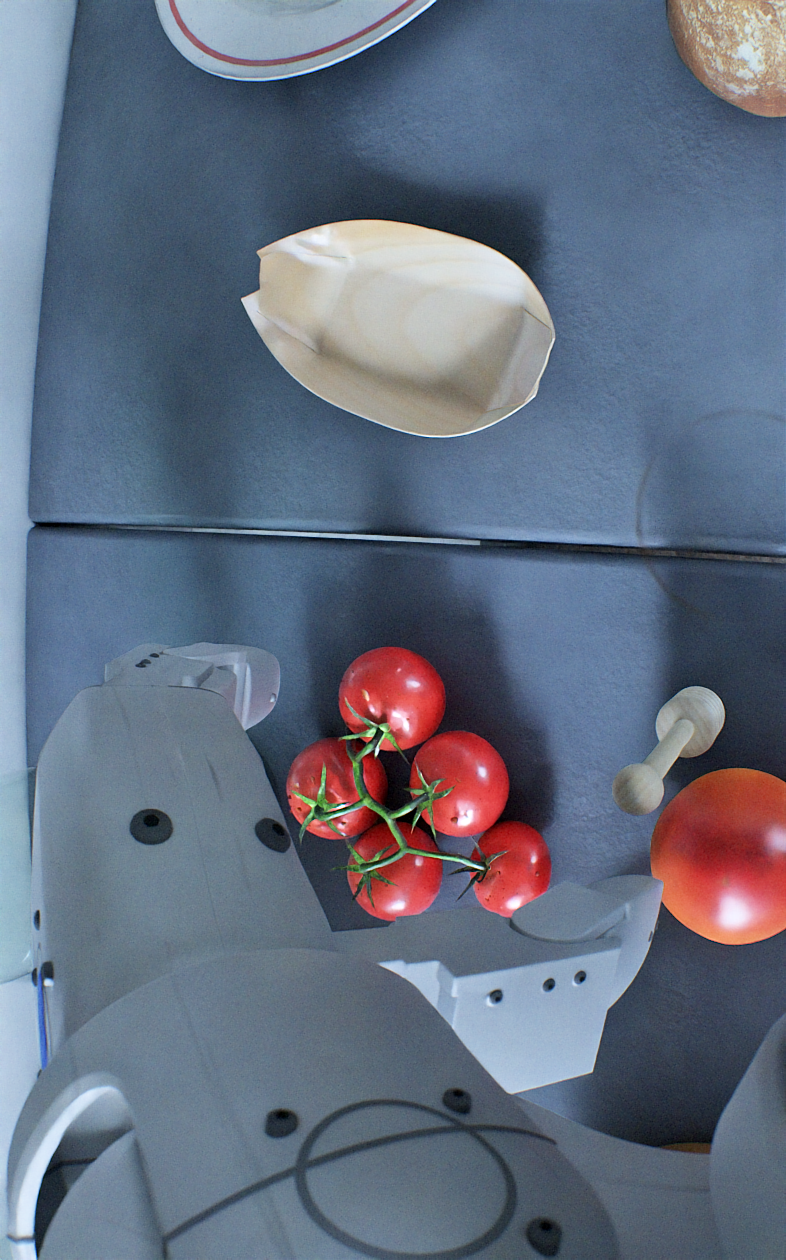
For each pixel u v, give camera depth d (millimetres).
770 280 263
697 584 282
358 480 346
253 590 375
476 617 323
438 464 328
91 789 114
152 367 401
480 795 292
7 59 404
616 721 298
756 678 273
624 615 295
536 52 298
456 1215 52
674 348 281
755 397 269
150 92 400
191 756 126
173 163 392
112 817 109
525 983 126
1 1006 458
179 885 103
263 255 333
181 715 140
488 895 294
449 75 317
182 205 389
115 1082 71
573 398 300
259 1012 76
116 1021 79
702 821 241
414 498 334
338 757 321
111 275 415
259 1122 62
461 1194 54
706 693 274
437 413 321
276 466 366
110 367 416
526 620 313
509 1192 56
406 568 337
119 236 411
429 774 300
